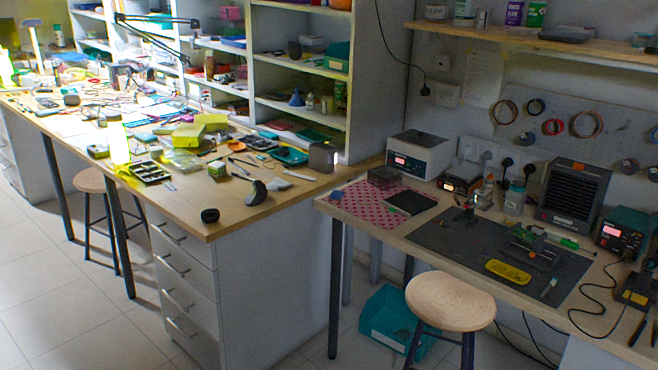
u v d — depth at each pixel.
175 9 2.427
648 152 1.502
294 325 1.982
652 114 1.464
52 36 4.031
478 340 2.123
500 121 1.763
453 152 2.010
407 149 1.815
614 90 1.533
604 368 1.159
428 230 1.497
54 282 2.396
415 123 2.097
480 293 1.659
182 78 2.586
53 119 2.323
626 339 1.099
